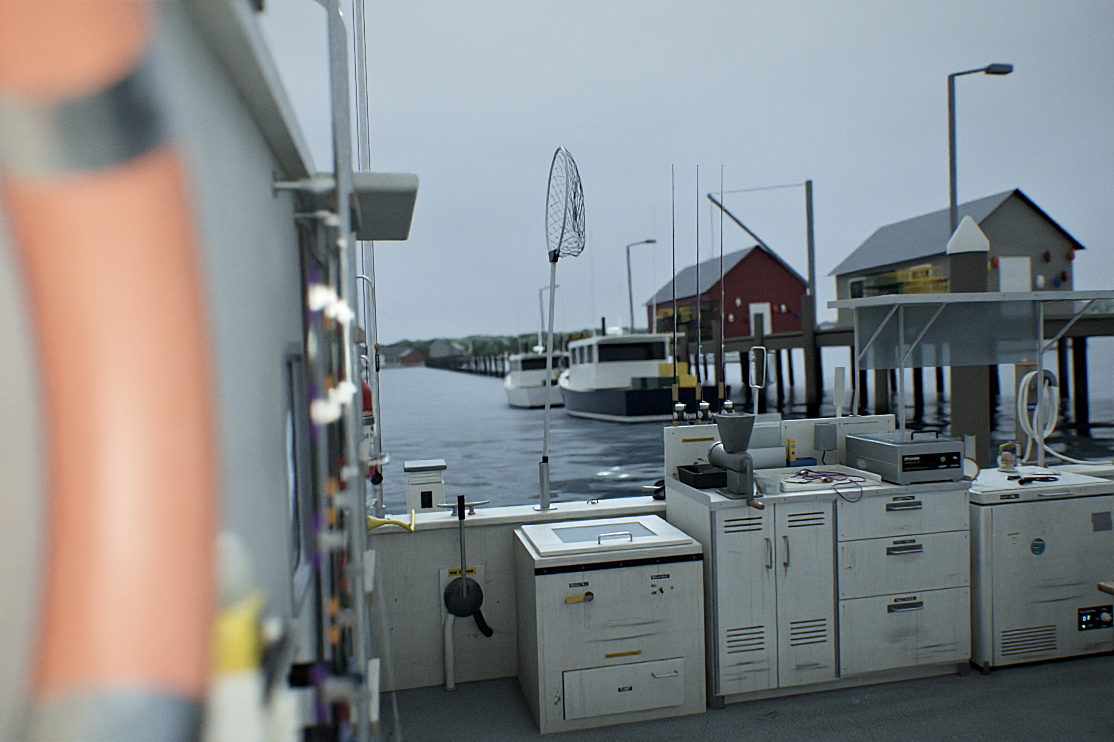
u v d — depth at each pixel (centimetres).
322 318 293.3
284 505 158.0
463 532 365.3
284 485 159.2
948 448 363.6
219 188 106.4
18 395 46.1
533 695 339.1
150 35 37.6
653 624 334.8
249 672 62.9
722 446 362.7
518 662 377.8
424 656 375.1
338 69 162.5
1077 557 378.5
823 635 362.4
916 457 360.2
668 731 325.3
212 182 102.1
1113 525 382.4
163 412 43.1
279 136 151.7
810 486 355.0
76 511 41.2
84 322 40.5
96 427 41.5
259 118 139.5
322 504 295.4
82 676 38.2
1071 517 377.0
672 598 336.2
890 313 379.5
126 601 40.3
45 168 36.4
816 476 379.3
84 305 40.1
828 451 409.1
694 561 337.8
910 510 358.8
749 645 344.5
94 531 41.0
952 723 324.5
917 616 361.3
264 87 123.2
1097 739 308.5
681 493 370.7
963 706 338.8
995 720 325.9
